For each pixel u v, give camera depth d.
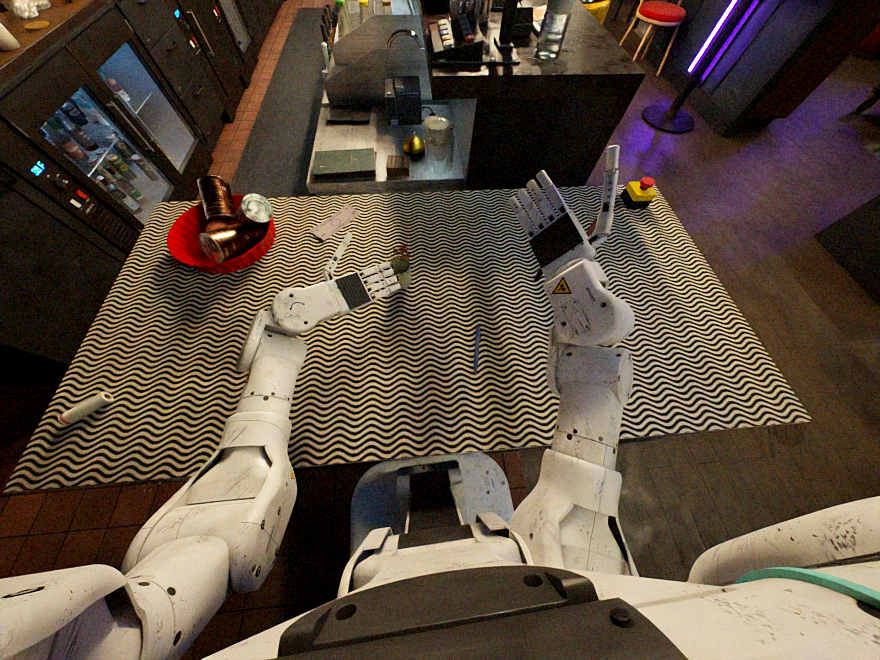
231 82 2.488
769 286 1.774
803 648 0.068
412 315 0.733
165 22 1.824
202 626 0.250
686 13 2.776
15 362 1.147
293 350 0.504
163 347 0.679
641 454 1.309
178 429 0.595
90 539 1.124
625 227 0.897
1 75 1.047
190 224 0.825
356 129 1.113
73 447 0.575
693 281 0.803
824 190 2.224
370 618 0.094
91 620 0.161
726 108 2.485
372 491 0.893
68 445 0.577
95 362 0.659
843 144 2.530
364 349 0.687
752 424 0.623
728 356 0.697
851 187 2.249
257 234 0.775
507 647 0.073
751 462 1.302
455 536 0.430
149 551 0.286
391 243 0.846
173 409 0.614
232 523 0.307
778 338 1.605
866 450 1.336
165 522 0.306
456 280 0.788
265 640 0.108
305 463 0.570
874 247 1.724
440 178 0.985
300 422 0.606
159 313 0.722
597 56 0.783
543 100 0.777
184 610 0.230
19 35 1.177
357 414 0.616
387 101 1.056
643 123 2.621
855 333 1.630
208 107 2.176
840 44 2.089
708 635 0.074
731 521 1.195
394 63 1.103
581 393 0.377
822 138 2.568
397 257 0.818
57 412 0.606
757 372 0.679
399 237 0.858
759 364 0.689
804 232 2.003
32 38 1.166
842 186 2.252
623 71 0.744
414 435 0.599
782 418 0.630
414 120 1.120
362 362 0.672
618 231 0.888
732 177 2.276
